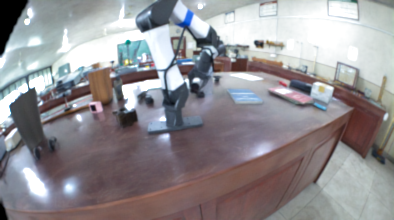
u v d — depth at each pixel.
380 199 0.890
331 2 1.658
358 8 1.188
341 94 1.825
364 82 1.793
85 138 0.405
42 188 0.157
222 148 0.415
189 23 0.374
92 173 0.278
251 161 0.380
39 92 1.879
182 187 0.299
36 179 0.163
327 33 2.156
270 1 3.066
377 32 1.092
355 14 1.333
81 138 0.401
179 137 0.453
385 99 1.432
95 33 4.506
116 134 0.445
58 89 1.505
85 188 0.232
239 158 0.381
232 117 0.587
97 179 0.267
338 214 0.939
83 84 1.587
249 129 0.512
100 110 0.608
